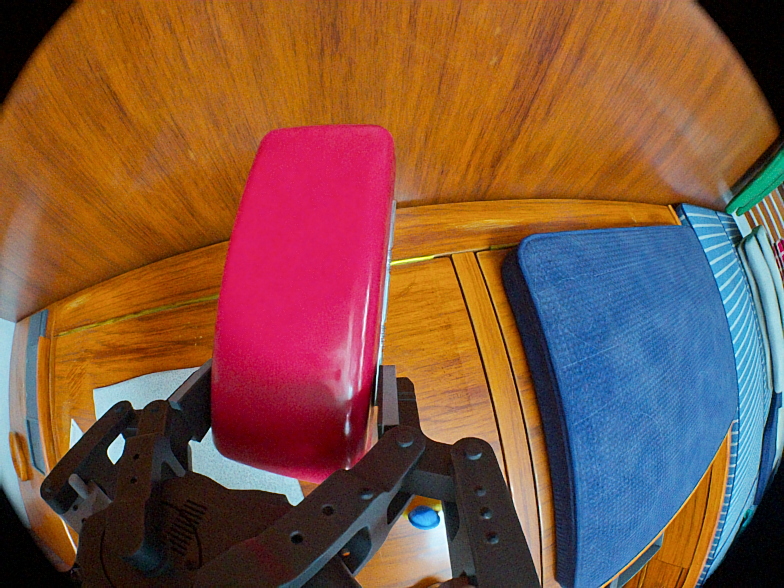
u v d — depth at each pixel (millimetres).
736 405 163
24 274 133
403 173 252
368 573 160
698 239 315
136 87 85
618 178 291
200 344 231
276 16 87
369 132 104
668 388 179
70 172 99
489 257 282
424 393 229
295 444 85
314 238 96
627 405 178
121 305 237
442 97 171
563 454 181
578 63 127
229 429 85
